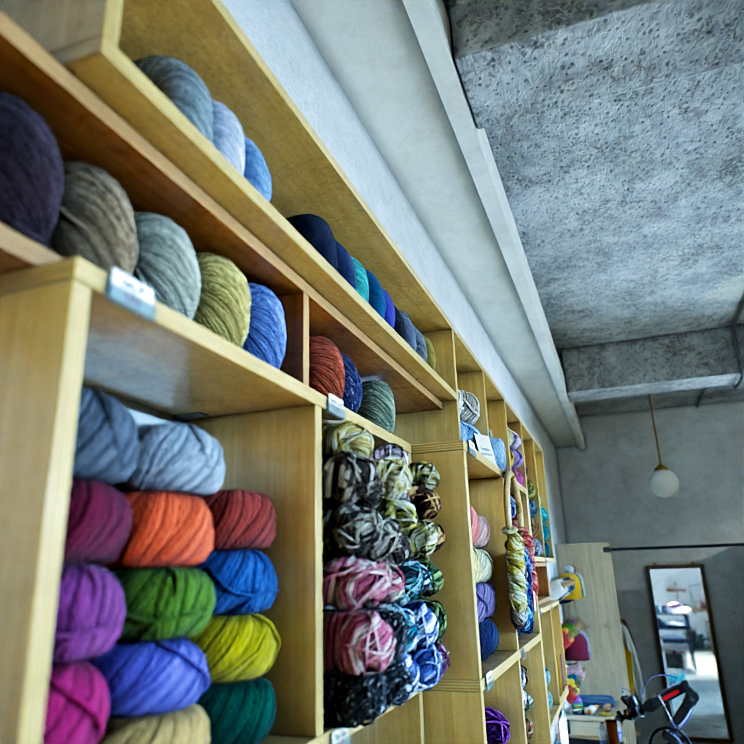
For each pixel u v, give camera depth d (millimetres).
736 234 3237
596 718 4564
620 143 2513
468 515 1162
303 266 926
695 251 3401
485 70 1661
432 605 1071
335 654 792
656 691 6129
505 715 1431
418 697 1088
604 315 4232
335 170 1041
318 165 1027
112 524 517
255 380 739
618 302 4030
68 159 644
